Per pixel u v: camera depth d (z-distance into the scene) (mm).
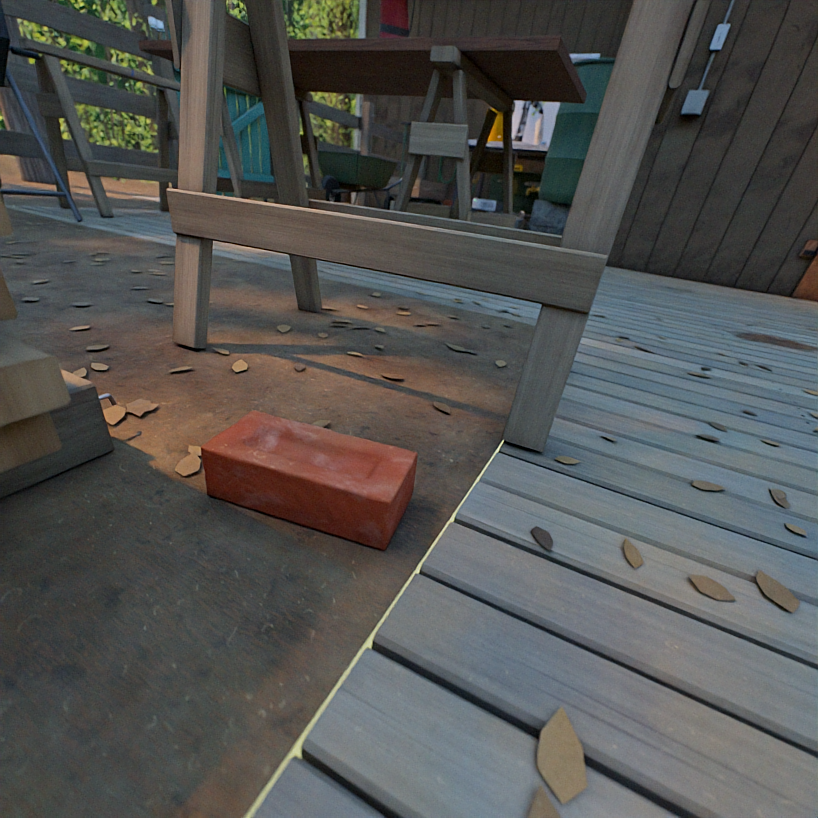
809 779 289
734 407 905
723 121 2652
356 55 1651
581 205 532
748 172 2700
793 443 775
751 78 2524
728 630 401
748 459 699
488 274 581
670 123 2764
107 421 575
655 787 277
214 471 450
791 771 292
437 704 307
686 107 2650
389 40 1529
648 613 398
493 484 560
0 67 1826
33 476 450
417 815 250
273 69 809
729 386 1026
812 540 526
